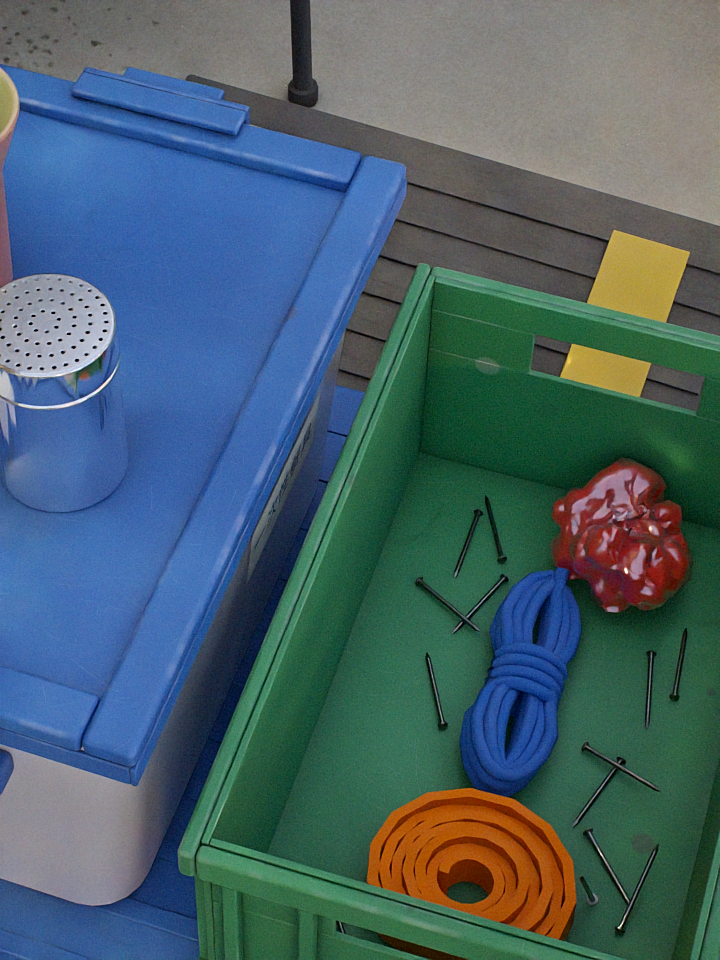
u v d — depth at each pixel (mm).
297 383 1025
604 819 1133
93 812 994
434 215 1557
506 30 1827
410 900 928
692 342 1146
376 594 1223
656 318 1507
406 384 1169
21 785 987
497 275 1535
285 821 1126
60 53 1789
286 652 1013
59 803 990
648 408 1196
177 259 1087
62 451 944
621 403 1200
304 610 1032
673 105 1772
